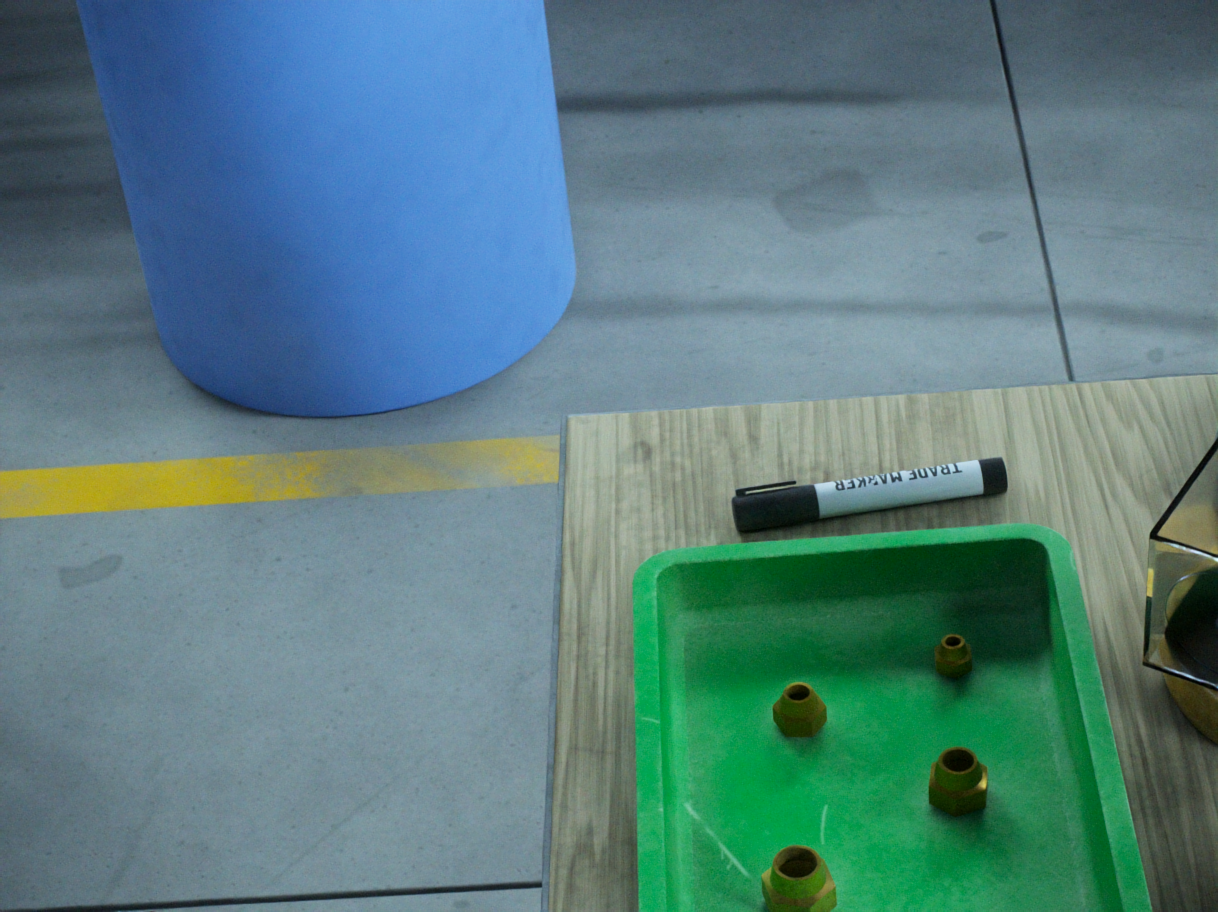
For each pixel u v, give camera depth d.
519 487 2.596
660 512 1.302
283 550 2.552
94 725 2.383
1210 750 1.144
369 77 2.474
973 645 1.202
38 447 2.716
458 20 2.496
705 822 1.131
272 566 2.535
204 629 2.472
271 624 2.469
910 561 1.218
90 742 2.366
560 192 2.768
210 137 2.517
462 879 2.198
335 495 2.611
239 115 2.490
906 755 1.152
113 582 2.537
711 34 3.256
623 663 1.219
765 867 1.108
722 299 2.814
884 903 1.087
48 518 2.623
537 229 2.714
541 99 2.668
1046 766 1.139
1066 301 2.757
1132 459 1.302
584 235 2.933
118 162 2.680
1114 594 1.226
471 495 2.593
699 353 2.742
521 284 2.717
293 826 2.262
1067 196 2.909
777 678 1.197
